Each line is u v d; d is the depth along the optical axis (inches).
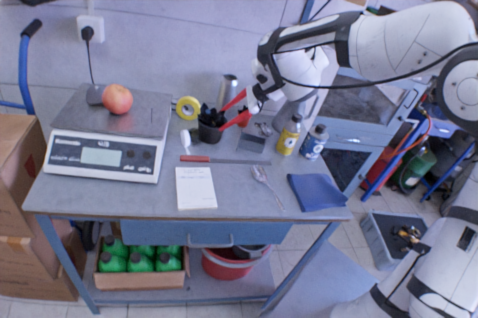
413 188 88.73
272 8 31.81
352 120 54.55
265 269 49.85
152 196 25.72
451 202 81.68
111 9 29.24
